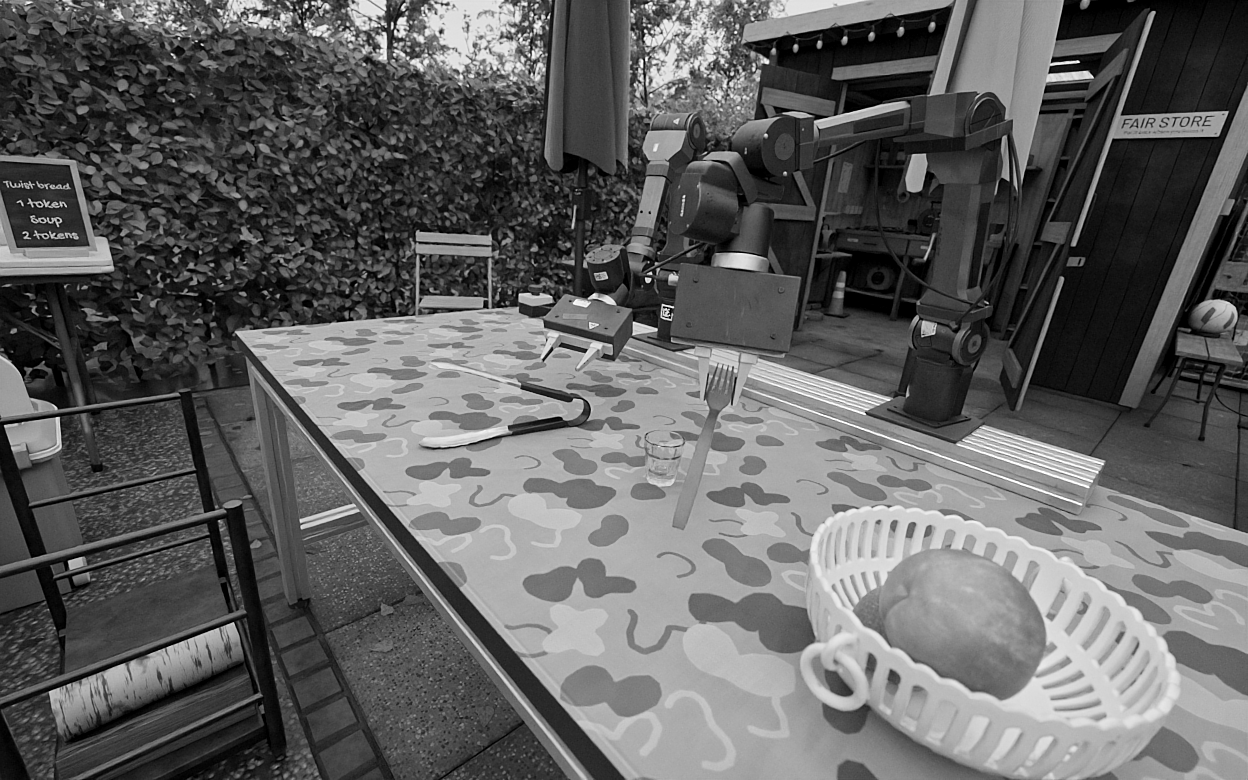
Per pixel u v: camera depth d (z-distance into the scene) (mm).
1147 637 346
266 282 2930
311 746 1064
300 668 1223
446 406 856
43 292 2258
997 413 3199
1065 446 2784
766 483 688
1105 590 384
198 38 2380
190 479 1932
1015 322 5429
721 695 386
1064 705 372
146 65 2307
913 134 619
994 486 723
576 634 430
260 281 2823
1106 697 358
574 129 2181
